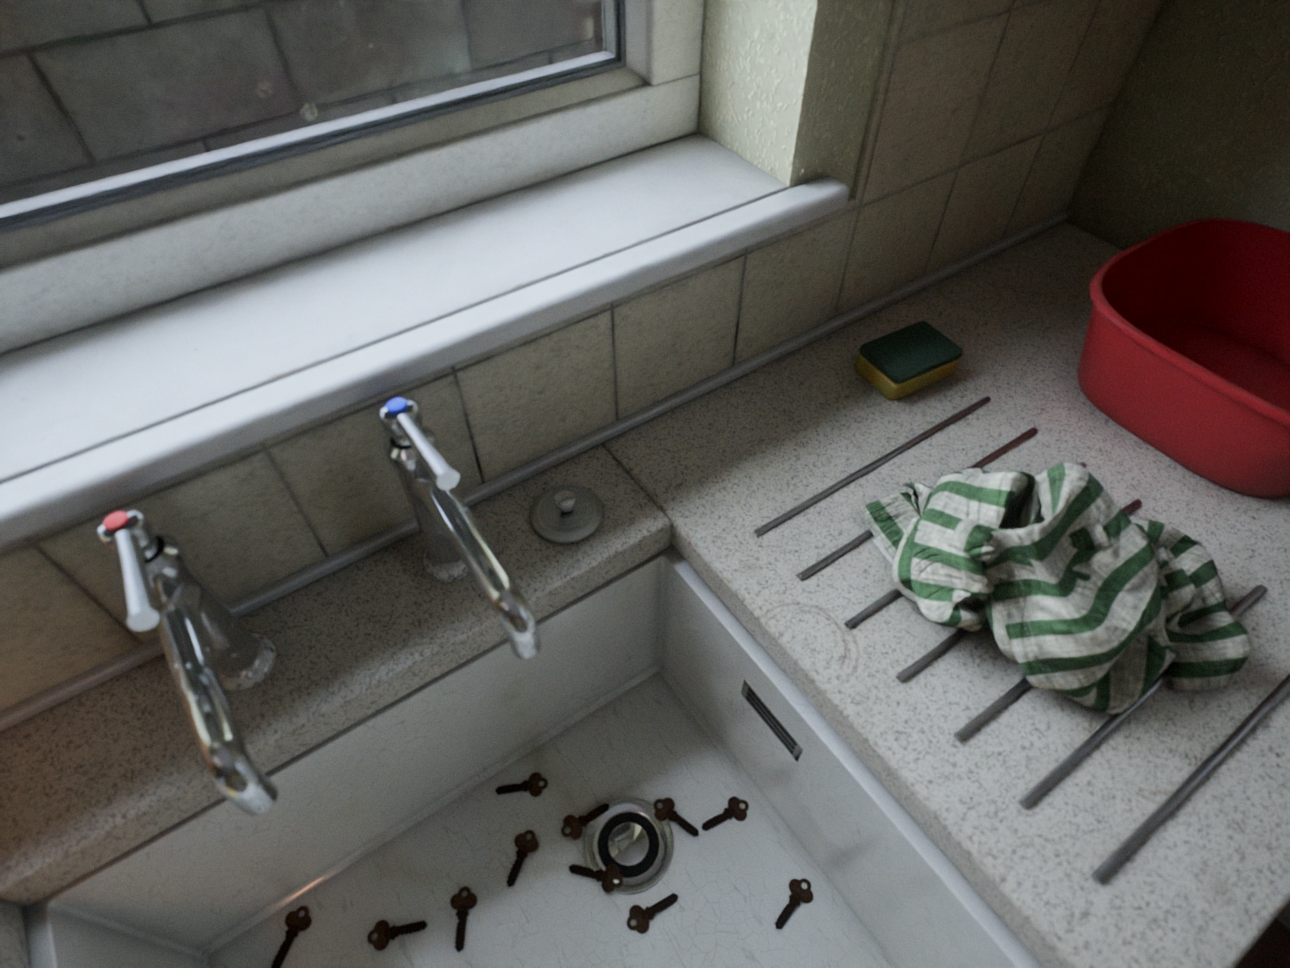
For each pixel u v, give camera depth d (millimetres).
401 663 592
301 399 500
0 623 507
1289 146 801
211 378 512
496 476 701
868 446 744
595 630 725
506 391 637
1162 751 544
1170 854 499
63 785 531
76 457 465
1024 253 966
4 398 499
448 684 635
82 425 483
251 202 559
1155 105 888
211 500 540
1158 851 501
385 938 687
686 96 717
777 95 645
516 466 708
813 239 743
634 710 832
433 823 755
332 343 536
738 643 648
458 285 582
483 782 781
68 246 517
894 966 669
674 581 713
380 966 675
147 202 537
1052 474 569
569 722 821
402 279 587
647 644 815
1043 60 769
